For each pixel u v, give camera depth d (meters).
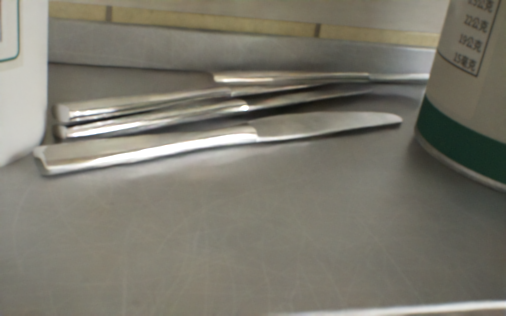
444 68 0.364
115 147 0.301
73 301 0.209
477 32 0.335
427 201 0.316
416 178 0.340
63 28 0.418
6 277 0.216
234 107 0.378
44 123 0.316
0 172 0.281
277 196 0.298
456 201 0.321
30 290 0.211
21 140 0.293
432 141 0.373
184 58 0.449
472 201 0.324
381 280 0.247
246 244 0.256
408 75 0.482
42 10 0.288
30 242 0.236
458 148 0.353
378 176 0.335
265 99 0.409
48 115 0.347
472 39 0.339
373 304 0.232
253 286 0.231
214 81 0.420
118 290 0.218
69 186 0.279
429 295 0.242
